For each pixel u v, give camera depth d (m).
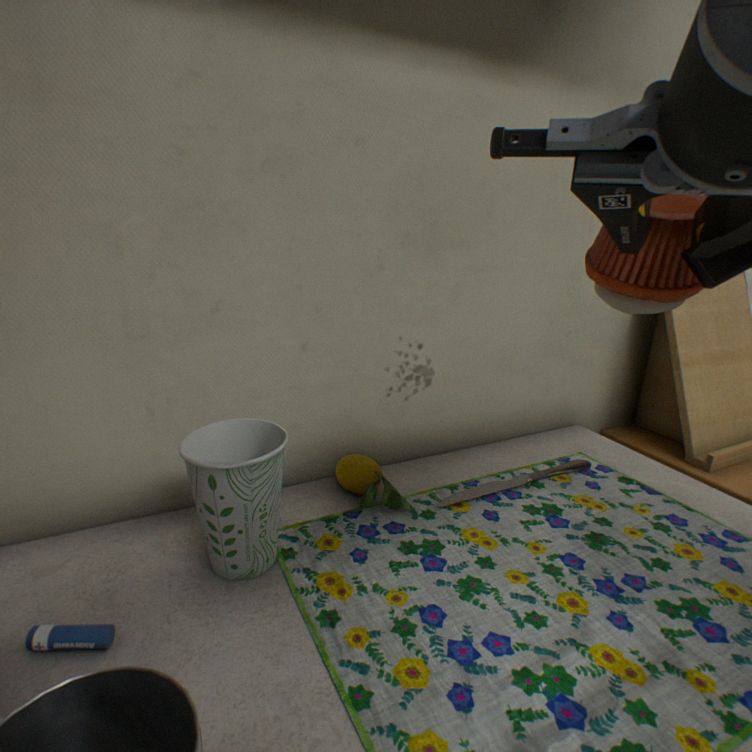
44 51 0.333
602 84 0.559
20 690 0.287
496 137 0.209
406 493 0.513
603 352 0.701
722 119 0.144
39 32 0.329
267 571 0.392
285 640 0.329
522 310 0.605
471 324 0.574
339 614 0.352
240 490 0.346
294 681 0.301
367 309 0.505
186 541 0.423
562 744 0.270
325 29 0.409
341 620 0.346
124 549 0.410
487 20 0.473
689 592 0.389
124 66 0.355
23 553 0.399
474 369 0.597
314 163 0.437
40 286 0.370
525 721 0.282
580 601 0.374
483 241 0.547
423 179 0.491
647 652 0.332
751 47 0.127
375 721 0.278
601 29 0.536
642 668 0.319
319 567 0.398
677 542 0.451
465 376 0.594
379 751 0.262
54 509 0.422
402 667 0.312
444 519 0.469
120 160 0.370
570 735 0.275
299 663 0.313
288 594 0.369
